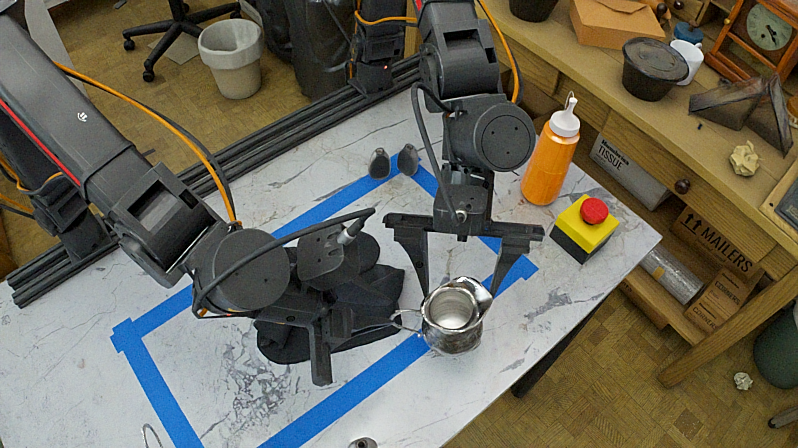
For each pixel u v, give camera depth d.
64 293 0.668
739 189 0.929
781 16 0.935
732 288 1.318
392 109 0.905
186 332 0.649
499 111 0.441
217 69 1.913
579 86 1.169
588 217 0.690
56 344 0.623
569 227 0.712
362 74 0.864
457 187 0.476
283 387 0.615
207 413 0.590
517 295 0.703
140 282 0.687
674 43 1.093
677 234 1.540
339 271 0.406
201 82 2.162
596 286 0.716
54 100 0.352
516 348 0.658
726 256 1.420
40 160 0.501
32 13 1.593
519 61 1.261
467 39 0.494
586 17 1.124
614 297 1.631
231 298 0.360
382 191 0.797
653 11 1.259
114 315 0.655
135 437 0.564
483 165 0.456
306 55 1.862
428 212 0.778
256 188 0.791
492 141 0.446
